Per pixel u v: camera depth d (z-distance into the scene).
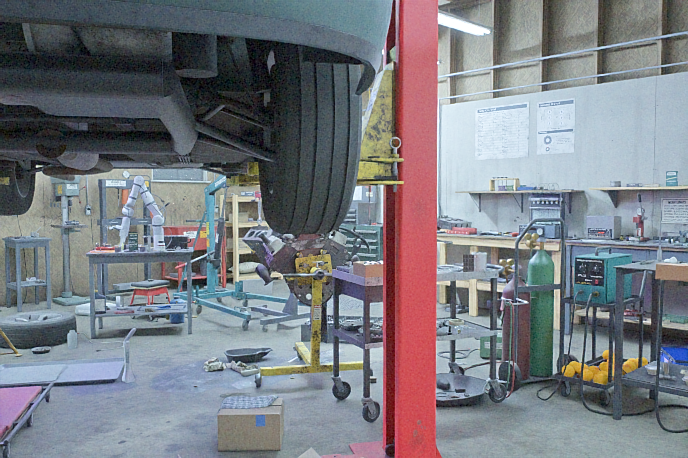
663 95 5.818
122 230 5.931
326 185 1.646
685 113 5.687
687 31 5.593
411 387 2.938
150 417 3.714
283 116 1.572
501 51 7.187
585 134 6.375
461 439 3.365
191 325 5.999
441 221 7.206
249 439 3.209
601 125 6.252
